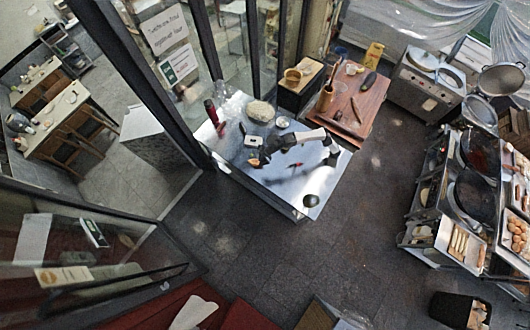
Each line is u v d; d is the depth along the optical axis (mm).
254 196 2134
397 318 1504
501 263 1453
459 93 1823
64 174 2181
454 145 1759
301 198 1291
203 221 2021
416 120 2560
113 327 600
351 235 1909
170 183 2222
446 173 1608
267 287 1719
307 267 1791
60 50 2711
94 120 2149
